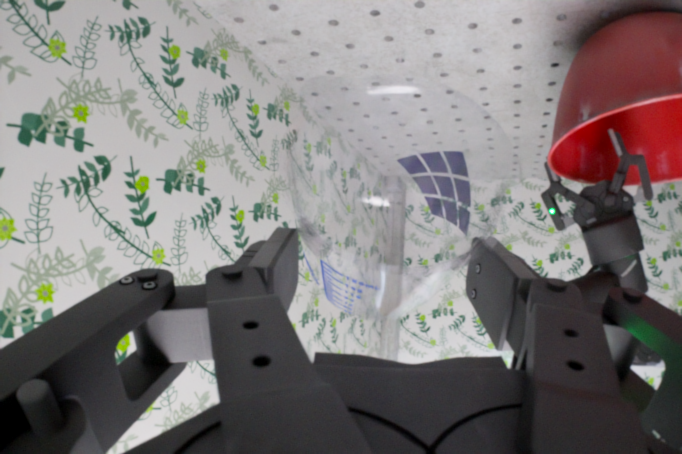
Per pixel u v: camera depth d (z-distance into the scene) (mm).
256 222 489
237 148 455
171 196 358
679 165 405
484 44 426
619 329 67
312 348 617
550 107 555
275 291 91
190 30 374
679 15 264
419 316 964
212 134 414
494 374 50
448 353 910
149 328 72
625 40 284
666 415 50
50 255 238
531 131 652
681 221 727
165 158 350
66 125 251
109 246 290
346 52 474
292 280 115
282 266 98
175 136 362
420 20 397
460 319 918
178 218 366
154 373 71
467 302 921
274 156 531
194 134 387
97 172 280
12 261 209
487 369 52
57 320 54
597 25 349
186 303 75
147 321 71
